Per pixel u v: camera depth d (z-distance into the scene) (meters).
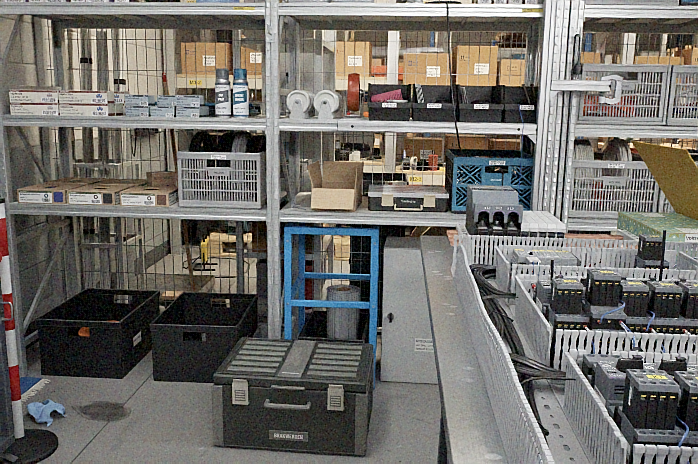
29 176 3.352
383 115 2.724
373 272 2.864
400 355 3.019
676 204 1.733
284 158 2.998
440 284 1.398
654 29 3.079
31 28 3.329
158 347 2.986
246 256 3.604
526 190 2.971
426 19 3.079
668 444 0.609
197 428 2.594
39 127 3.433
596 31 3.100
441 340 1.071
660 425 0.617
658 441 0.609
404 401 2.856
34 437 2.405
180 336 2.972
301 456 2.404
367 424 2.455
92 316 3.524
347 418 2.377
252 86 5.111
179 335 2.971
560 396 0.869
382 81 5.030
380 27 3.170
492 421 0.803
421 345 2.999
